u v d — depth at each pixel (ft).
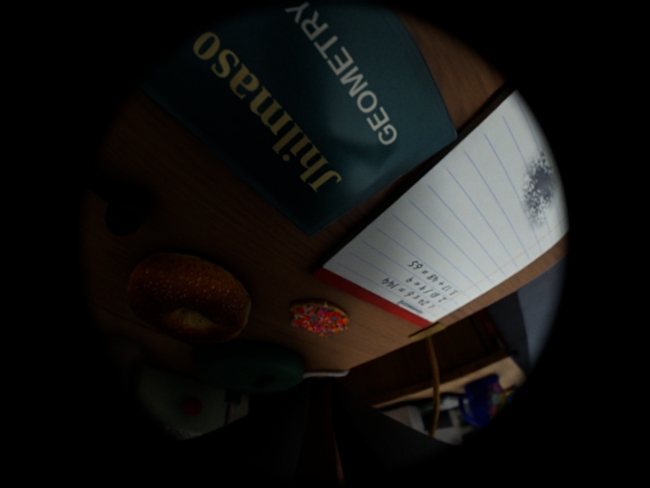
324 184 0.307
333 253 0.476
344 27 0.190
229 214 0.412
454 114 0.313
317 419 0.989
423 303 0.621
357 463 0.176
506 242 0.477
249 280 0.542
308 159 0.282
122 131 0.293
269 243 0.466
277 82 0.222
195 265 0.434
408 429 0.176
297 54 0.205
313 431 0.965
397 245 0.460
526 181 0.370
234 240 0.455
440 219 0.421
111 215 0.320
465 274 0.545
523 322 3.536
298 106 0.240
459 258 0.501
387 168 0.296
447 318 0.746
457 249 0.480
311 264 0.517
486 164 0.346
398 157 0.286
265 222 0.429
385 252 0.472
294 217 0.341
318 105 0.241
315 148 0.273
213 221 0.420
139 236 0.431
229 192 0.382
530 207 0.407
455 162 0.343
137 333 0.714
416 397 1.652
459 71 0.271
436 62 0.265
